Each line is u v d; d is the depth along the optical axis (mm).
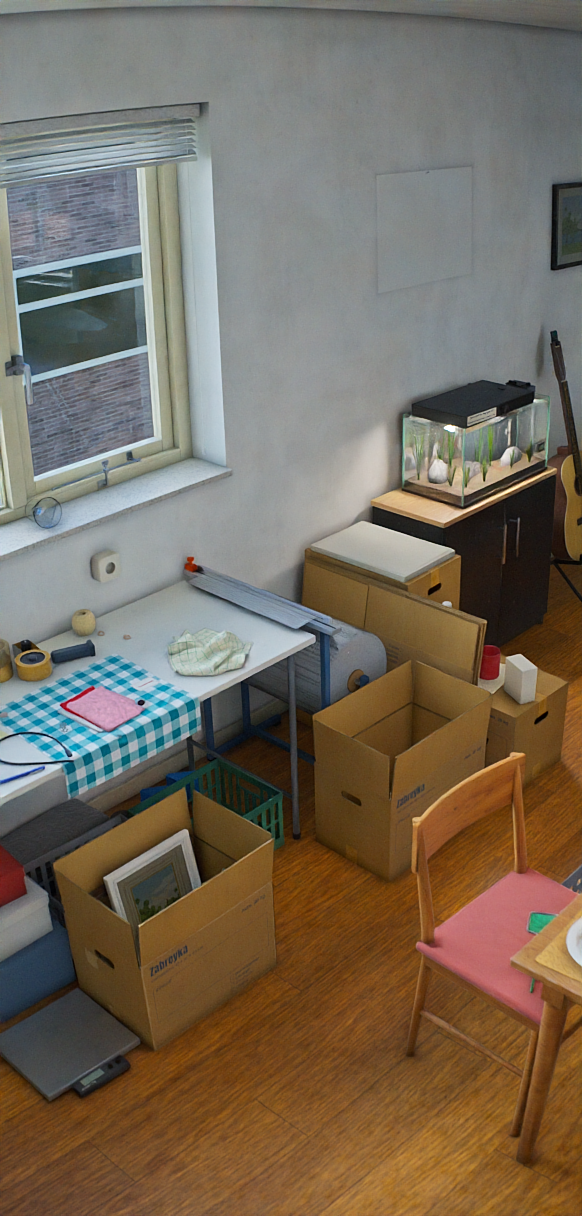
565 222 4899
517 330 4886
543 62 4480
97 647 3392
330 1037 2911
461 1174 2453
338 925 3327
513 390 4465
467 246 4456
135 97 3111
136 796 3959
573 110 4741
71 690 3164
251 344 3761
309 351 3974
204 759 4161
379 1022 2955
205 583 3938
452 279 4446
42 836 3467
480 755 3664
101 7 2888
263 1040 2909
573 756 4081
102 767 2917
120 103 3082
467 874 3515
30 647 3327
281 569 4206
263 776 4053
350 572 4062
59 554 3437
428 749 3397
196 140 3407
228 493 3891
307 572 4178
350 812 3519
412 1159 2510
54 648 3393
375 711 3720
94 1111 2673
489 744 3866
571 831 3682
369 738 3737
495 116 4347
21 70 2810
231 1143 2580
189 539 3821
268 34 3383
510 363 4917
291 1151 2552
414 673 3902
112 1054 2819
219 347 3665
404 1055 2838
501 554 4557
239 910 2969
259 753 4187
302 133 3630
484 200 4451
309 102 3607
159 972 2791
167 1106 2694
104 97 3035
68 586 3499
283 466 4051
